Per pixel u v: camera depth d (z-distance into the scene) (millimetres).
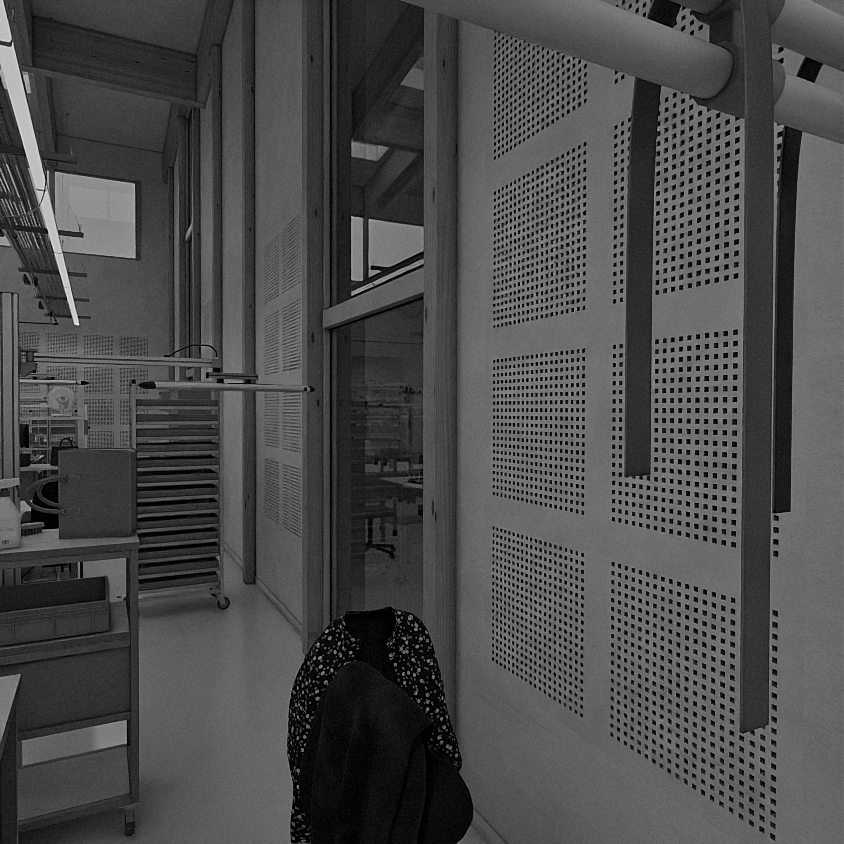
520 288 2142
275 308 5107
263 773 2772
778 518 1345
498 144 2255
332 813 1264
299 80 4470
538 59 2055
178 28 7745
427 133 2534
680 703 1559
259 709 3363
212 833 2379
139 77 7931
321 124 4039
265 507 5447
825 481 1245
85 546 2289
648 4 1639
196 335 8816
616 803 1754
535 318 2069
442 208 2485
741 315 1406
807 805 1280
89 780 2477
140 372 12300
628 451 423
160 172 12413
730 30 384
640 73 361
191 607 5090
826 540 1244
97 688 2326
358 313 3472
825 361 1244
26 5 6816
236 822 2443
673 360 1586
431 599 2522
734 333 1427
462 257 2482
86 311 11866
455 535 2532
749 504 346
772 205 351
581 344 1873
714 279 1468
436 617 2498
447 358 2504
